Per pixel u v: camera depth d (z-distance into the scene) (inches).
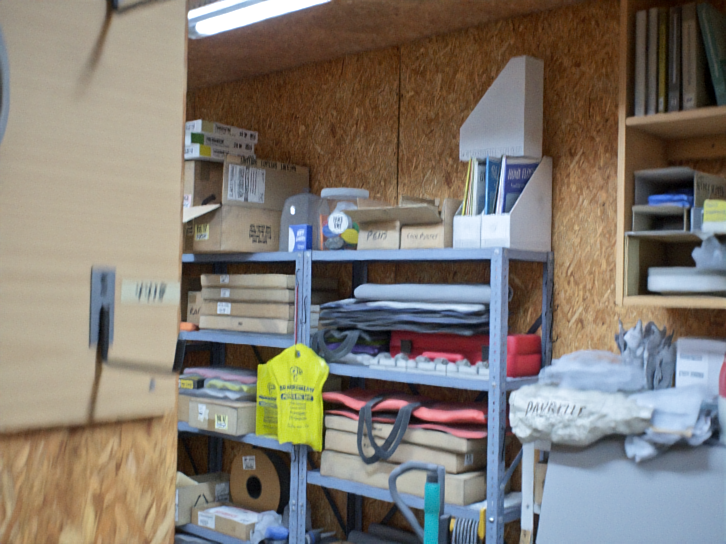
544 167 105.21
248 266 145.19
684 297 84.74
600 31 103.67
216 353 148.66
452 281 117.05
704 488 78.74
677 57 86.51
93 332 32.77
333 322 117.15
